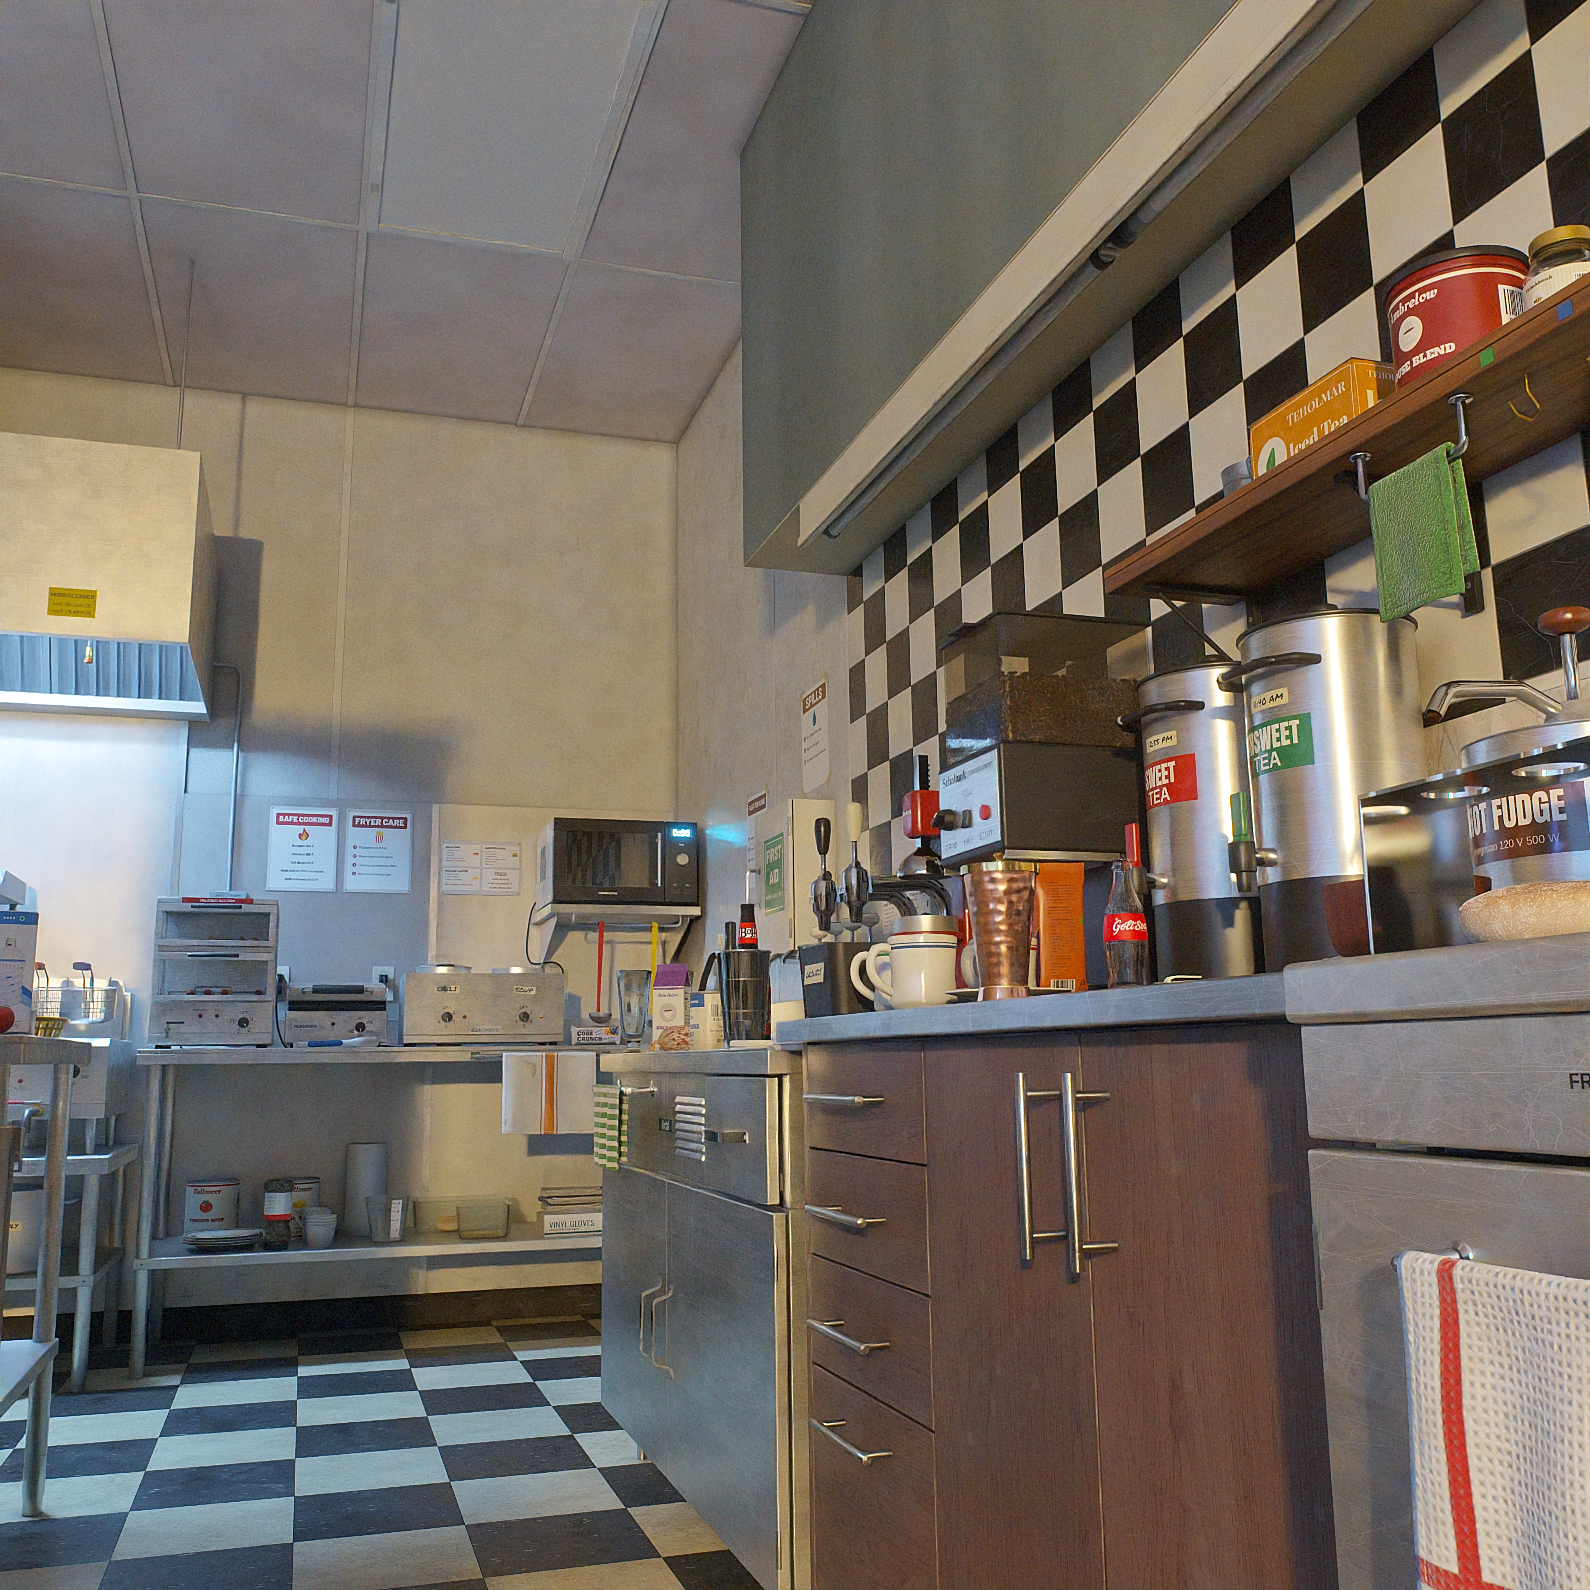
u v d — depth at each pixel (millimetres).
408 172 3946
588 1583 2410
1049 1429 1374
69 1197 4597
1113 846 2057
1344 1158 873
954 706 2206
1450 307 1536
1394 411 1531
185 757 4939
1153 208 1991
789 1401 2065
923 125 2655
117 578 4024
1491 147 1698
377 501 5311
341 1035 4462
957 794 2154
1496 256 1534
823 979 2003
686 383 5203
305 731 5087
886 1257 1775
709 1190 2489
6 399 4979
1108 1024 1234
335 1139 4869
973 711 2148
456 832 5175
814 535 3170
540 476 5519
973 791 2102
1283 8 1637
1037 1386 1401
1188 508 2273
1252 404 2126
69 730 4844
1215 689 1866
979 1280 1530
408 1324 4841
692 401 5346
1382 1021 852
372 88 3592
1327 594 1948
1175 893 1860
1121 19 1984
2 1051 2304
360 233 4221
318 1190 4619
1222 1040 1142
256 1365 4211
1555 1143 728
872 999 1884
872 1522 1779
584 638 5458
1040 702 2076
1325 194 1986
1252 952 1802
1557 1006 721
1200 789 1853
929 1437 1632
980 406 2793
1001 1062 1505
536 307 4665
